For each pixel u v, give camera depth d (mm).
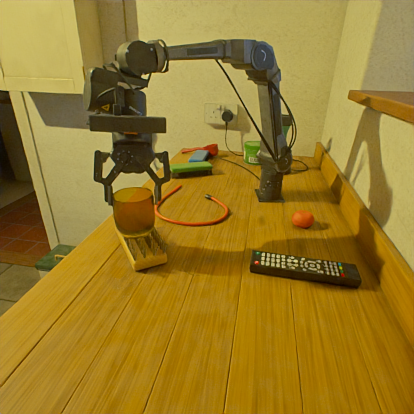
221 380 362
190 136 1380
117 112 478
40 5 1094
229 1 1122
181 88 1293
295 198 885
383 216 591
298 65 1174
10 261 2003
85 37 1148
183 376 365
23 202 2858
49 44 1150
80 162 1548
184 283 525
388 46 787
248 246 640
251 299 492
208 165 1035
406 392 353
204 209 800
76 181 1605
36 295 486
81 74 1171
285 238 674
